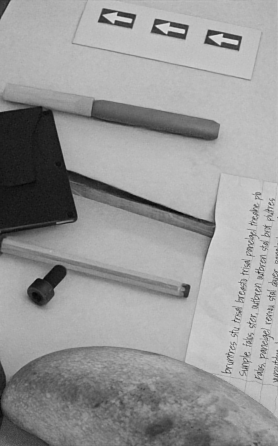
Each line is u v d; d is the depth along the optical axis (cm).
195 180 66.6
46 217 63.0
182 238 64.2
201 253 63.7
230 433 50.9
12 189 64.3
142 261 63.2
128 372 53.4
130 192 64.7
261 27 73.9
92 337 60.4
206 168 67.1
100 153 67.3
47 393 54.0
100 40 72.4
